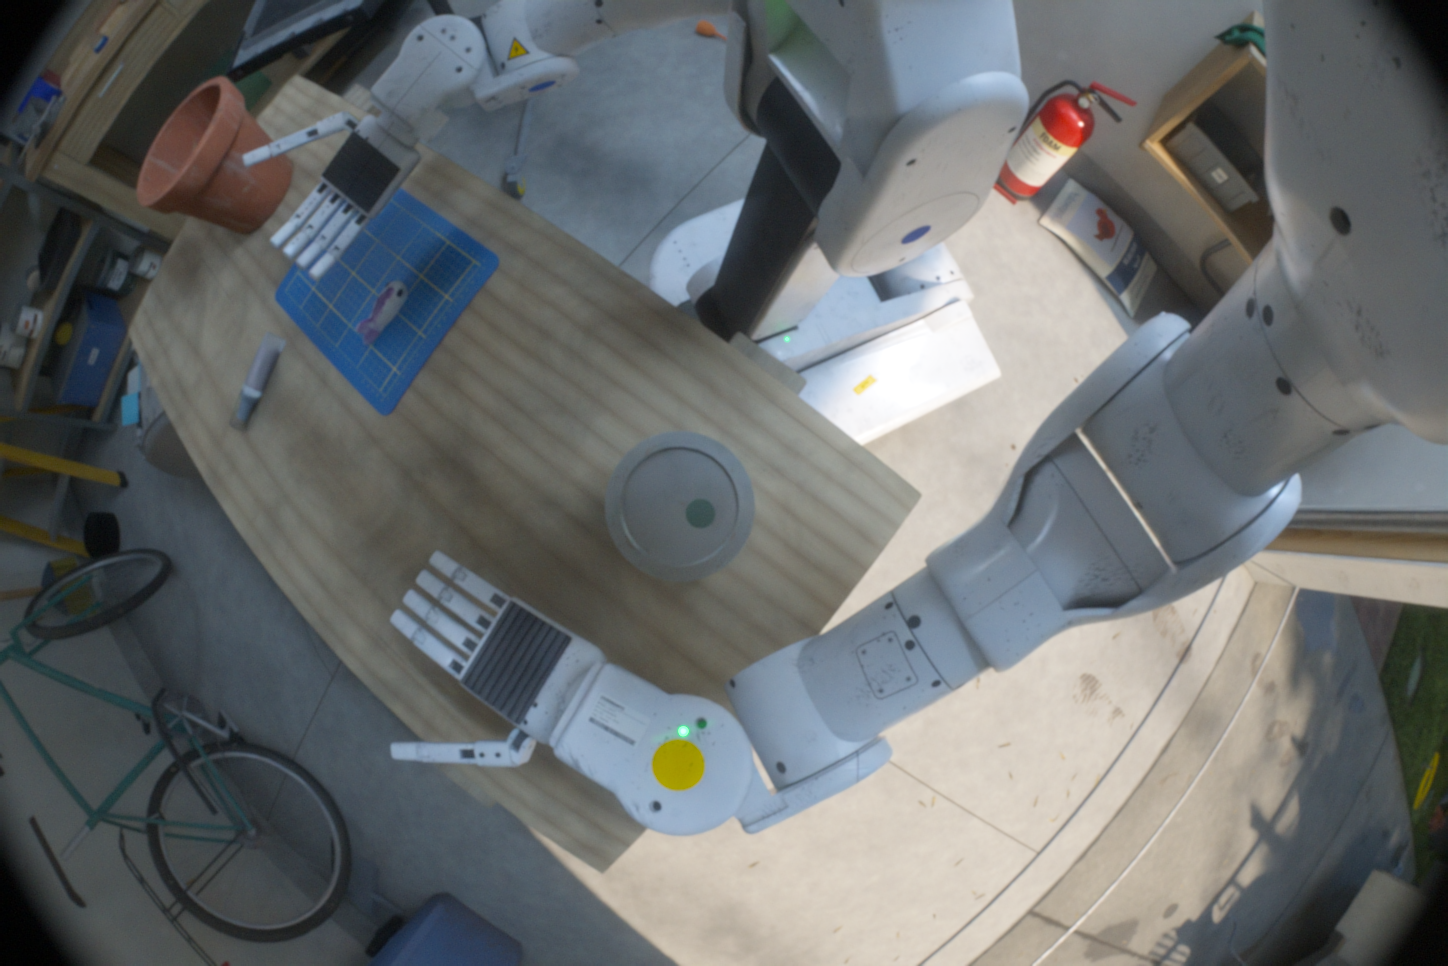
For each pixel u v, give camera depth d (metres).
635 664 0.486
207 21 0.782
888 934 1.183
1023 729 1.209
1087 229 1.187
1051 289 1.253
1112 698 1.211
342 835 1.092
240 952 0.679
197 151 0.320
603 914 1.185
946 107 0.211
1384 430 0.752
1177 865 1.182
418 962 0.859
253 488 0.491
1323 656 1.210
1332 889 1.143
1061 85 0.857
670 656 0.486
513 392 0.495
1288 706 1.204
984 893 1.187
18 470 0.847
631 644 0.486
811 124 0.343
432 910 1.064
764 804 0.259
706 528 0.371
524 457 0.493
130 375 0.741
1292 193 0.064
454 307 0.496
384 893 1.179
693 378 0.496
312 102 0.512
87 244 0.753
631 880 1.191
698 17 1.286
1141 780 1.201
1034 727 1.209
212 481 0.491
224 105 0.324
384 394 0.493
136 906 0.497
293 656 1.210
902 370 0.861
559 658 0.329
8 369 0.711
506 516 0.490
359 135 0.356
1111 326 1.251
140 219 0.852
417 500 0.491
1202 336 0.159
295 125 0.511
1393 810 1.155
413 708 0.482
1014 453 1.236
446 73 0.329
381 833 1.189
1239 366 0.138
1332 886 1.144
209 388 0.495
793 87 0.314
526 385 0.495
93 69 0.377
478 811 1.197
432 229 0.500
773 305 0.594
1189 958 1.154
